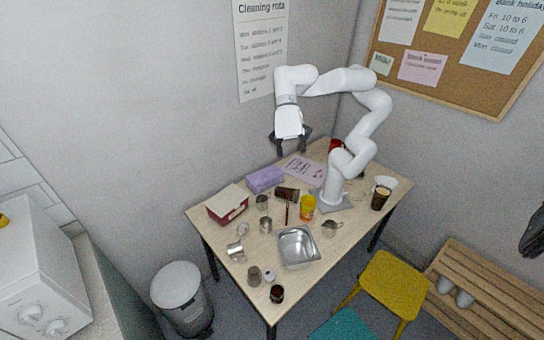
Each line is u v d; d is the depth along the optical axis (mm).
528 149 1091
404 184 1435
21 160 718
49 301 576
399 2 1214
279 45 1135
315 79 825
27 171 740
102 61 731
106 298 763
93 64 721
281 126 831
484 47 1050
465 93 1170
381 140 1629
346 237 1147
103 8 673
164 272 1242
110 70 756
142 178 1018
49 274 590
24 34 602
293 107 813
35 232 642
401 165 1596
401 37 1273
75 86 719
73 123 762
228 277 1750
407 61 1299
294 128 813
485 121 1164
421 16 1171
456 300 1400
